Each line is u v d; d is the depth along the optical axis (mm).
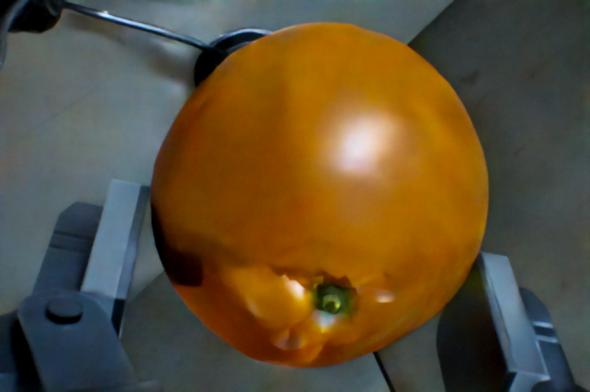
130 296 376
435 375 390
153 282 531
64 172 328
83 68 305
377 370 410
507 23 425
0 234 337
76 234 172
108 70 308
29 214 335
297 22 318
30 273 353
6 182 324
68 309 144
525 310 177
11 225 336
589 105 384
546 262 373
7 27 196
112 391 127
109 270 159
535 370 162
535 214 384
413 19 331
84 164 329
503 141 406
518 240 385
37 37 293
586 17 399
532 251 379
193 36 309
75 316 144
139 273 369
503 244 389
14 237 340
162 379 500
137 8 297
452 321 193
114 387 128
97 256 161
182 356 495
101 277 157
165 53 310
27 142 316
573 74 394
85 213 178
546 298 368
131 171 337
